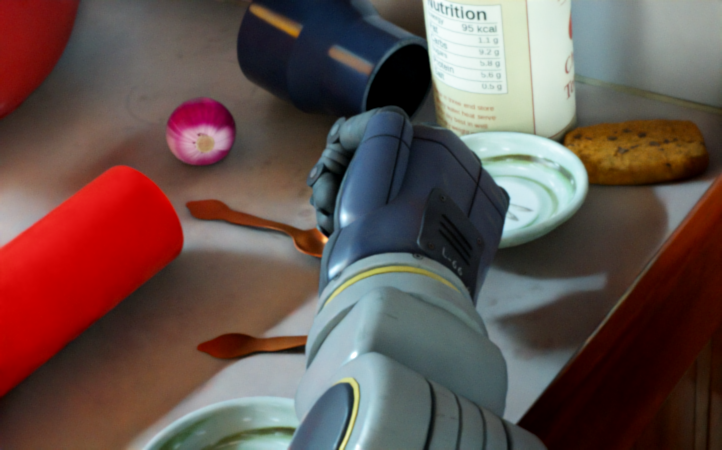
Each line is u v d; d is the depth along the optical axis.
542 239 0.678
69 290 0.621
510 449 0.408
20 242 0.628
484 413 0.416
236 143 0.789
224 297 0.670
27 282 0.611
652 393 0.598
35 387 0.631
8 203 0.766
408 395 0.397
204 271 0.690
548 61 0.707
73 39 0.930
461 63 0.708
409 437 0.389
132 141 0.805
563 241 0.674
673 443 0.722
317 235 0.698
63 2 0.804
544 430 0.519
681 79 0.758
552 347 0.611
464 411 0.408
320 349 0.469
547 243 0.674
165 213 0.659
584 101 0.781
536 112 0.720
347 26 0.750
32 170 0.793
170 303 0.672
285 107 0.816
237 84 0.847
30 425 0.609
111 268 0.637
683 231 0.609
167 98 0.843
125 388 0.623
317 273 0.677
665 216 0.681
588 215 0.689
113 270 0.638
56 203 0.760
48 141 0.818
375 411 0.389
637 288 0.580
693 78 0.753
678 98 0.766
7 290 0.605
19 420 0.613
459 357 0.455
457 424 0.400
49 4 0.787
